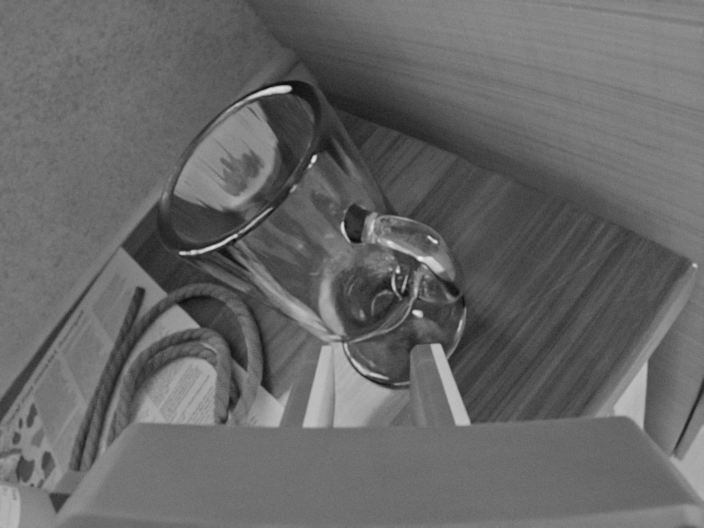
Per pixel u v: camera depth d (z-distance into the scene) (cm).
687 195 24.2
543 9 21.1
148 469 6.9
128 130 46.1
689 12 15.7
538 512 6.0
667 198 25.8
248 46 49.7
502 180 27.8
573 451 7.1
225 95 50.7
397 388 24.5
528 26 22.9
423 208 29.7
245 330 30.9
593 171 29.5
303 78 54.0
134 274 43.5
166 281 40.1
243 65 50.4
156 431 7.8
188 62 46.7
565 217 24.5
